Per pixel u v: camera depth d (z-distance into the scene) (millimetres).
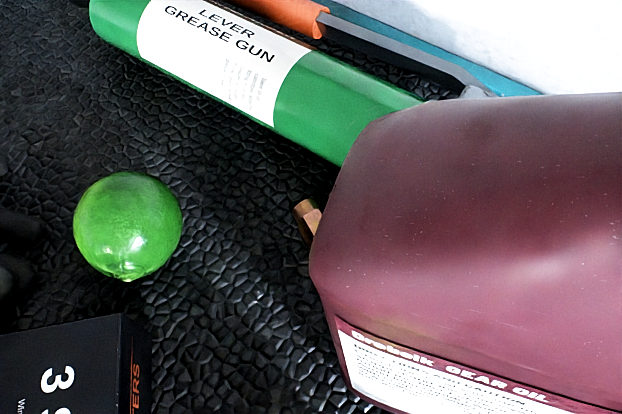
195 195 336
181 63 337
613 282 100
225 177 341
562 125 114
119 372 245
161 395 277
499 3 315
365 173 145
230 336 291
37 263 318
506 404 168
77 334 254
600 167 102
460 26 347
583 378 122
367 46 333
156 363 286
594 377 120
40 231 322
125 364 252
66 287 310
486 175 119
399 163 138
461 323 121
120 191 274
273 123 320
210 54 324
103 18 358
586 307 105
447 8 342
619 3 272
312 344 286
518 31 322
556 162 109
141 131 363
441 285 117
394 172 137
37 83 390
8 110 378
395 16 375
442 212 120
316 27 344
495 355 127
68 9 427
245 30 325
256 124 361
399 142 142
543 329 113
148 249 275
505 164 117
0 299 292
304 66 308
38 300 307
